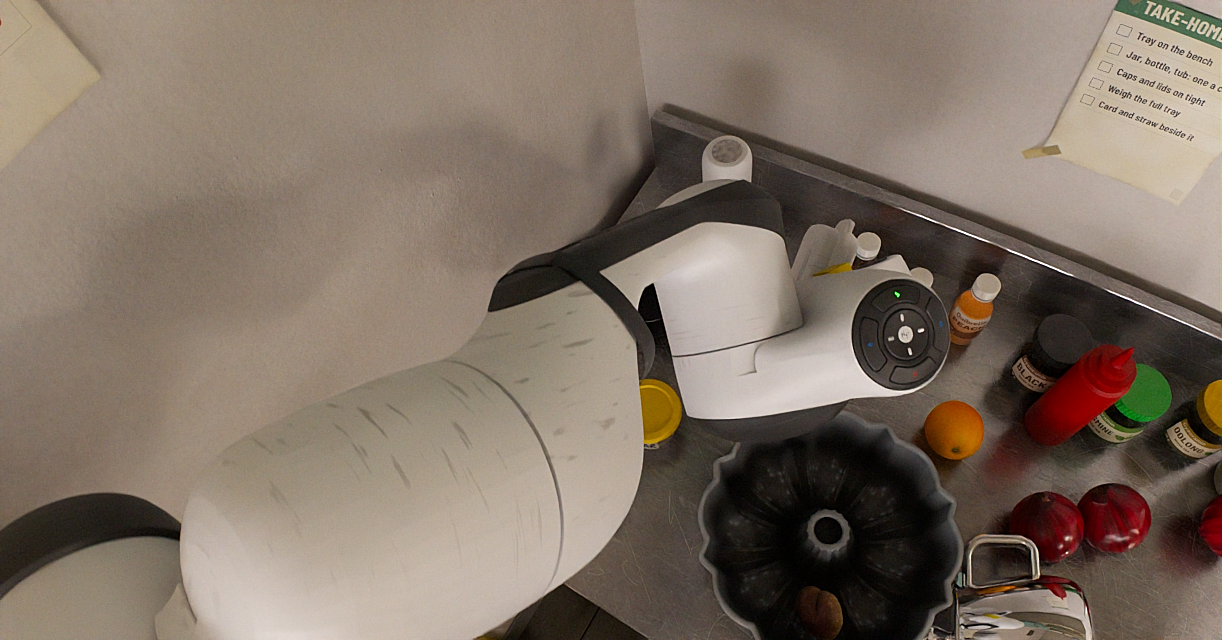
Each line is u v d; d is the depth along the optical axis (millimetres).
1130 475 748
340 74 526
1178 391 781
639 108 992
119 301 443
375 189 612
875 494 779
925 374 419
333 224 586
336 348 654
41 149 360
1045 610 593
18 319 386
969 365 839
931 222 830
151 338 476
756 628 656
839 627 680
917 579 713
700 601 761
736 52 832
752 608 736
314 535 196
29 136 347
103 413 464
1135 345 794
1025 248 790
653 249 377
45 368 413
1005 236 801
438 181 681
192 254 479
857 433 749
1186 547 702
